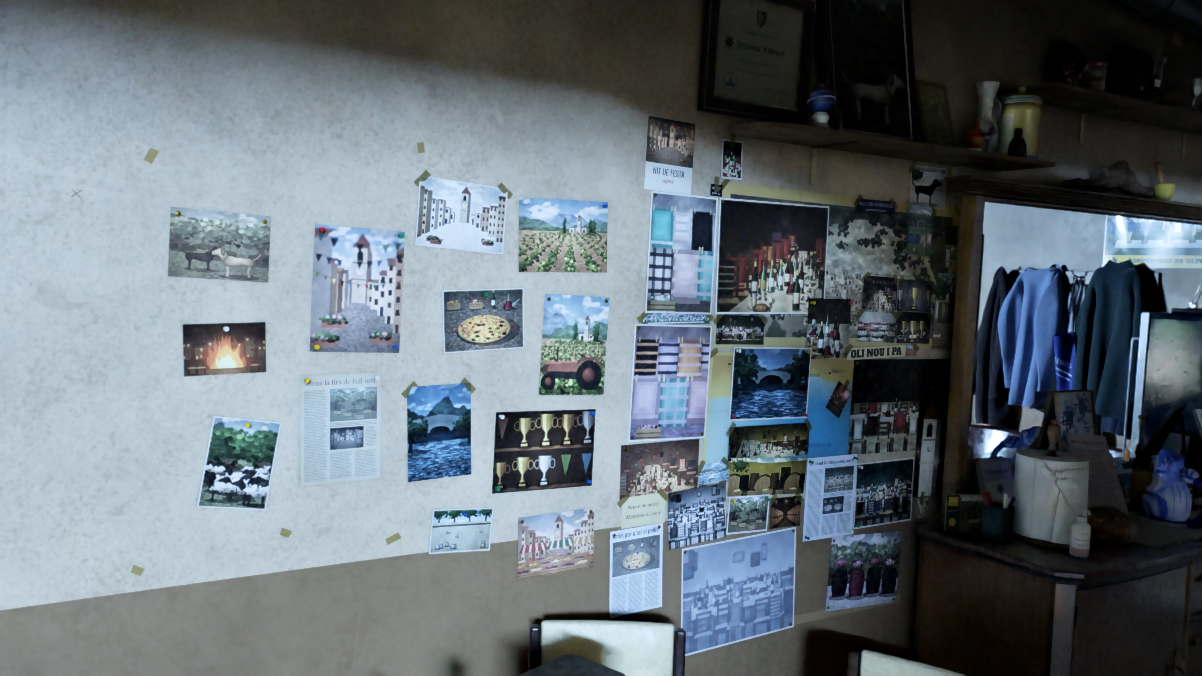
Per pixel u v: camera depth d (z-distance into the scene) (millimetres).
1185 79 3585
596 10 2242
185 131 1799
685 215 2426
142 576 1824
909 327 2905
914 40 2814
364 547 2050
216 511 1884
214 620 1900
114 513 1790
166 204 1792
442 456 2127
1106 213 3274
